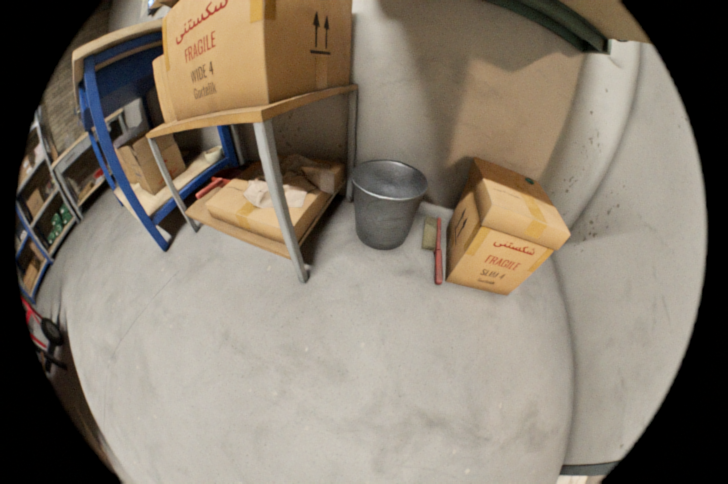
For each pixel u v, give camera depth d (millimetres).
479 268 474
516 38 238
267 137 245
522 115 388
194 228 619
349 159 659
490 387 326
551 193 493
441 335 442
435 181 655
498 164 525
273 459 199
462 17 262
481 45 303
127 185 326
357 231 647
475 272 489
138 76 254
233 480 119
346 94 534
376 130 596
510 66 308
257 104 238
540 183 494
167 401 209
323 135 663
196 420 210
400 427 282
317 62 294
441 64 388
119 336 258
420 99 483
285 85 248
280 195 323
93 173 761
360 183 617
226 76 207
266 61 188
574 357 304
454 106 461
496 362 372
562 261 545
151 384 219
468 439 237
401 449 242
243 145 764
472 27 274
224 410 258
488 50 305
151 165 498
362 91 515
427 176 653
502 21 221
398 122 555
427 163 620
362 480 183
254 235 498
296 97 274
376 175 640
